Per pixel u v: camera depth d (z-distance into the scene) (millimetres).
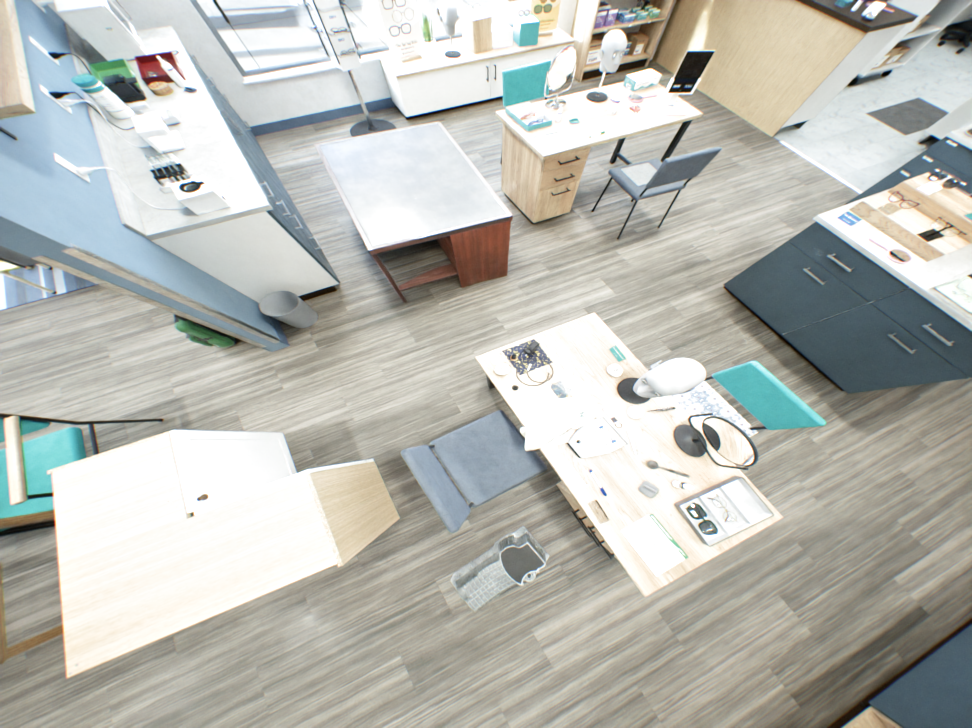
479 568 1694
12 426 1363
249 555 1156
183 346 2232
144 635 1059
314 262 2074
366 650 1593
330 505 1281
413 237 1777
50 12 2013
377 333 2309
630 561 1143
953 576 1781
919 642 1658
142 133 1608
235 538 1176
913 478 1989
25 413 2021
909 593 1744
